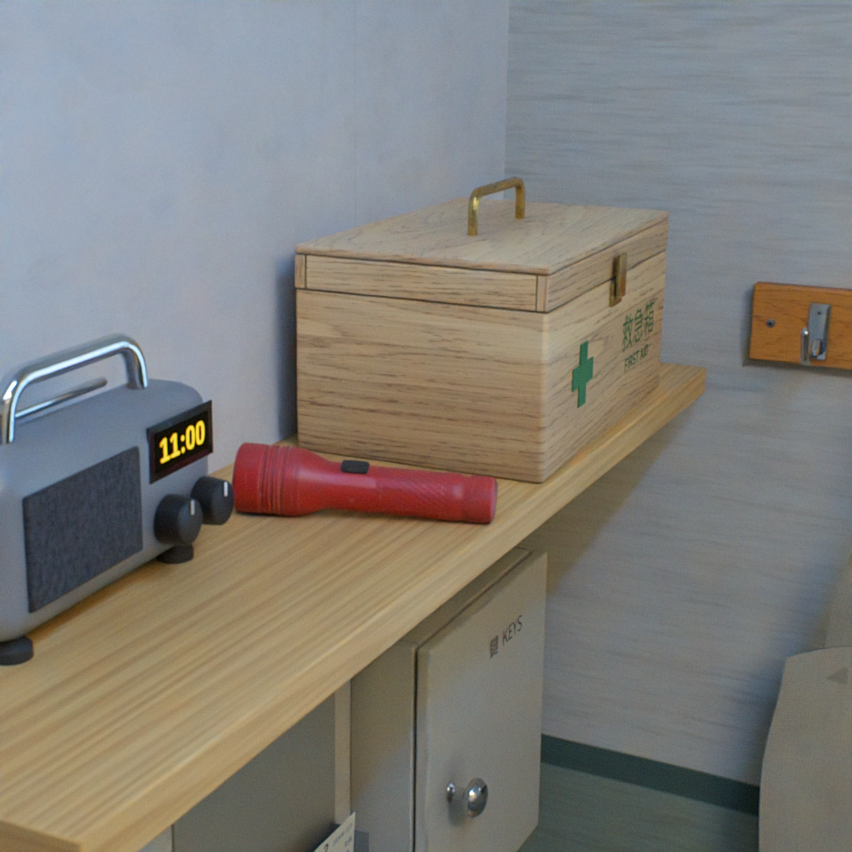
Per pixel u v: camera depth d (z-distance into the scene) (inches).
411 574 33.94
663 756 59.87
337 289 41.36
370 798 51.38
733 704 58.01
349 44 44.99
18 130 32.56
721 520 56.41
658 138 53.98
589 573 59.36
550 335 39.43
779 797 55.74
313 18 42.95
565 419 41.51
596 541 58.88
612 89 54.29
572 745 61.58
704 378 53.49
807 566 55.39
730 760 58.64
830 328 52.38
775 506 55.36
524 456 40.29
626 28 53.55
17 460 28.43
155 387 33.32
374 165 47.40
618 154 54.76
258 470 36.83
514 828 58.64
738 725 58.13
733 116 52.65
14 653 29.13
